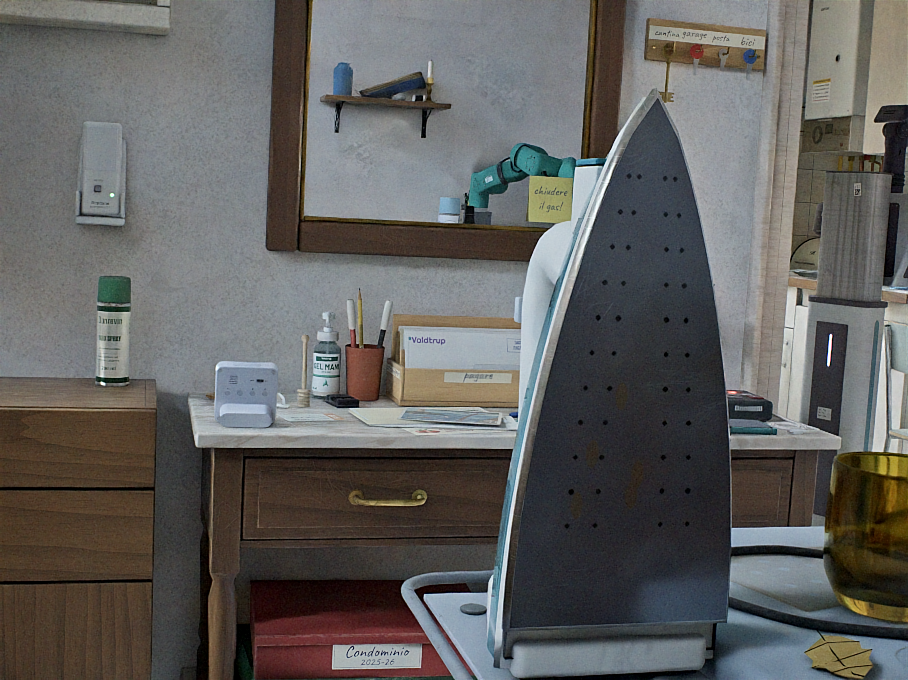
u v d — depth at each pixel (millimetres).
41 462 1666
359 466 1734
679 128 2149
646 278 594
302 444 1688
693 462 612
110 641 1717
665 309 599
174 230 1963
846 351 3369
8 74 1876
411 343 1980
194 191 1964
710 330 606
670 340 601
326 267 2029
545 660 609
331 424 1770
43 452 1665
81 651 1709
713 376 609
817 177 5750
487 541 1798
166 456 2002
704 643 632
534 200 2087
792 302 5140
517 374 1994
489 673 627
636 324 596
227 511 1696
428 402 1963
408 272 2063
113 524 1699
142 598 1721
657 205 591
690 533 616
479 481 1776
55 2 1783
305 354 1899
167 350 1983
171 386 1991
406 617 1876
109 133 1878
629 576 611
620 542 607
